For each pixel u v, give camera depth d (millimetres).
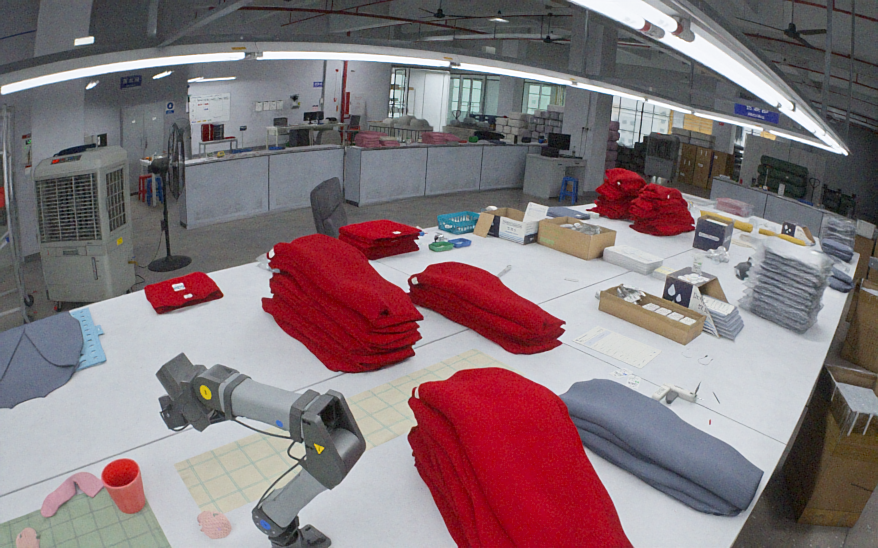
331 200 3569
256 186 6898
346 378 1632
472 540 908
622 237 3626
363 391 1574
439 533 1083
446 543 1058
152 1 1508
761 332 2269
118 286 3851
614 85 3982
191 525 985
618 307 2248
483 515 895
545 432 1027
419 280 2107
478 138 10332
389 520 1104
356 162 7599
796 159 15012
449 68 19247
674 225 3906
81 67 1362
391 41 2442
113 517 939
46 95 3254
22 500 879
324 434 739
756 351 2066
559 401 1136
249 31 13089
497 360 1824
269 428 1352
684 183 15160
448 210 7980
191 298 2001
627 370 1829
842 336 4806
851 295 6358
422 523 1106
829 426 2205
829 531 2199
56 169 3199
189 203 6225
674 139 13817
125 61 1494
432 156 8494
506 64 3044
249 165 6692
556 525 828
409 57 2689
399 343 1684
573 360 1869
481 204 8587
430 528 1095
